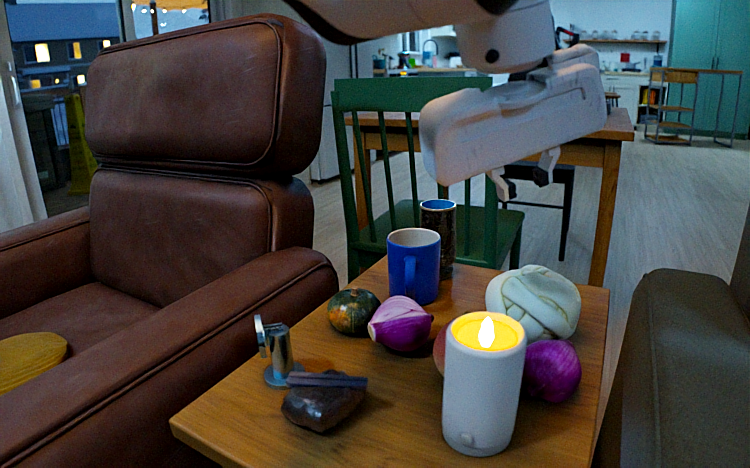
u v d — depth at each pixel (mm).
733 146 5169
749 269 528
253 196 772
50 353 662
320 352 555
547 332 511
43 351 663
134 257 944
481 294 681
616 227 2498
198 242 820
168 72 793
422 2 280
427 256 631
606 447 572
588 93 415
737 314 504
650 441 356
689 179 3542
